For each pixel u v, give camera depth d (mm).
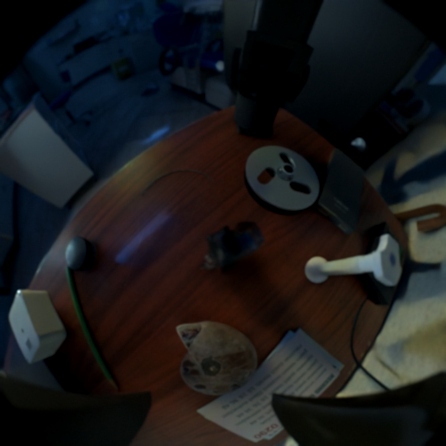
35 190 461
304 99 280
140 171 167
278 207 158
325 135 328
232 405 109
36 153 347
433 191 181
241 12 119
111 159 977
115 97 1234
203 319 137
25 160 300
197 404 109
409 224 231
